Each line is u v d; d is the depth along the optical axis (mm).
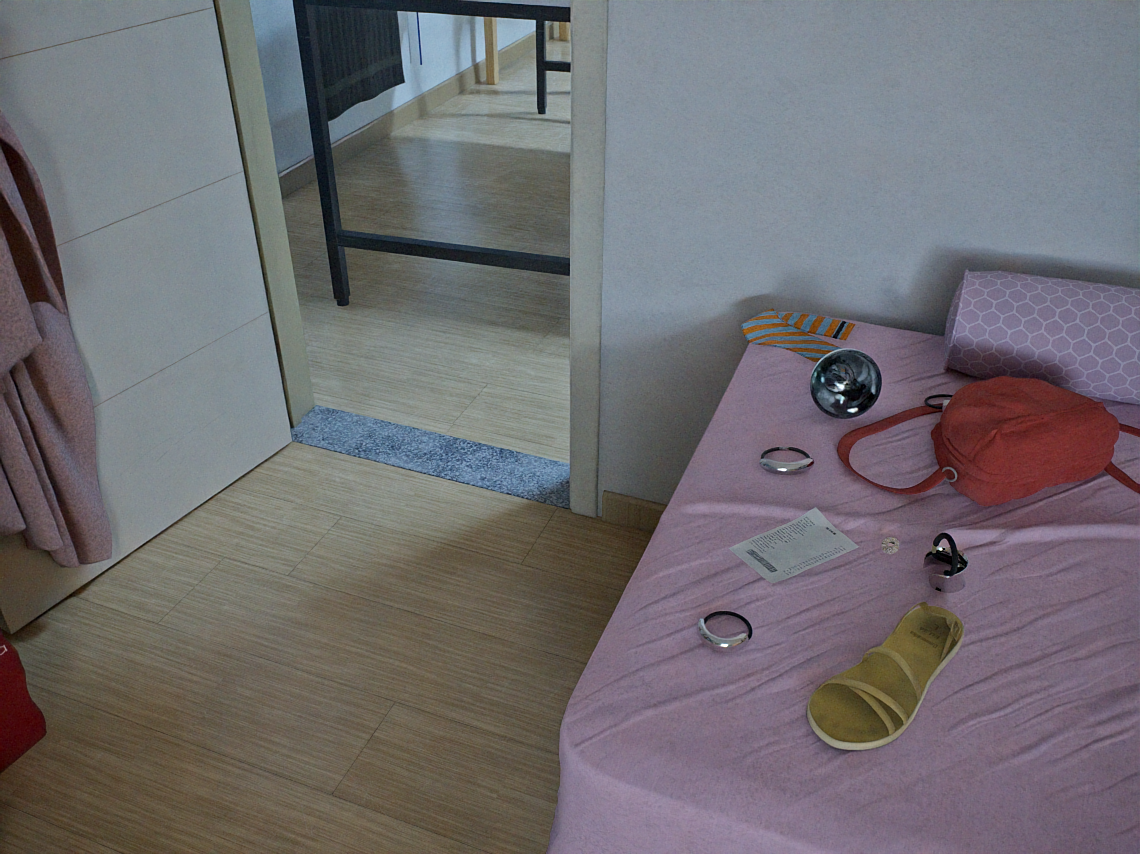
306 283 2984
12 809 1514
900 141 1488
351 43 3717
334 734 1628
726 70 1527
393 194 3570
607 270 1781
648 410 1904
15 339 1492
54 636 1807
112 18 1627
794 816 869
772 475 1265
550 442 2306
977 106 1425
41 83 1557
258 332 2106
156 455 1966
